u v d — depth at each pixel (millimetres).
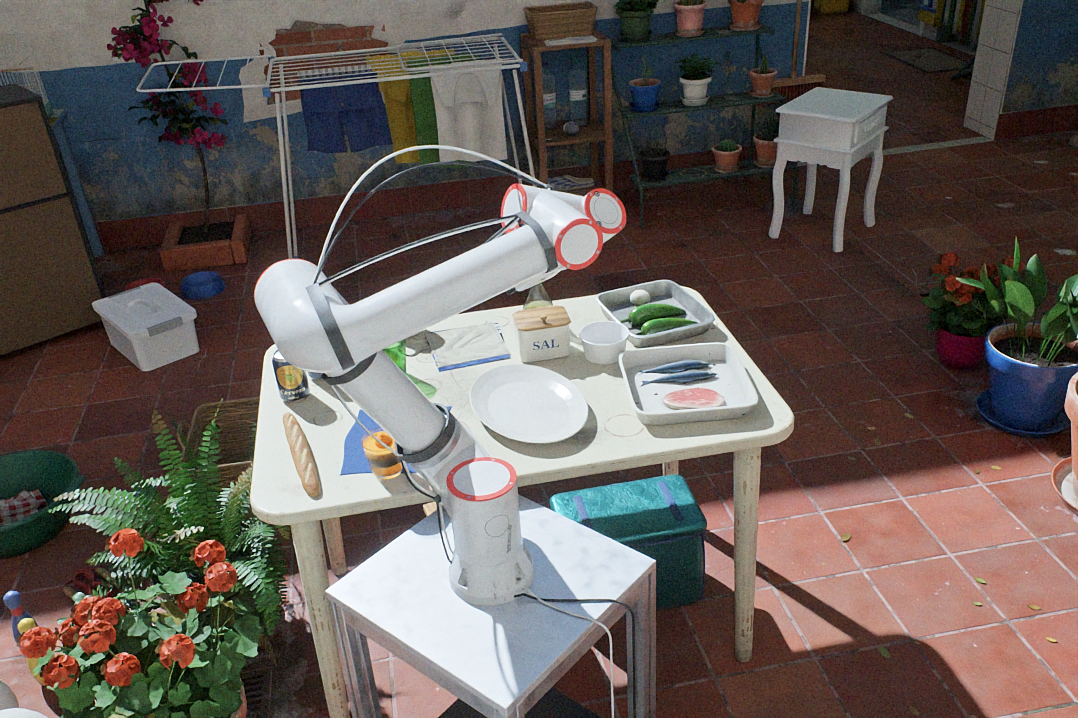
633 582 1679
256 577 2248
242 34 4460
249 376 3668
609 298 2456
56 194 3761
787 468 3000
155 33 4107
